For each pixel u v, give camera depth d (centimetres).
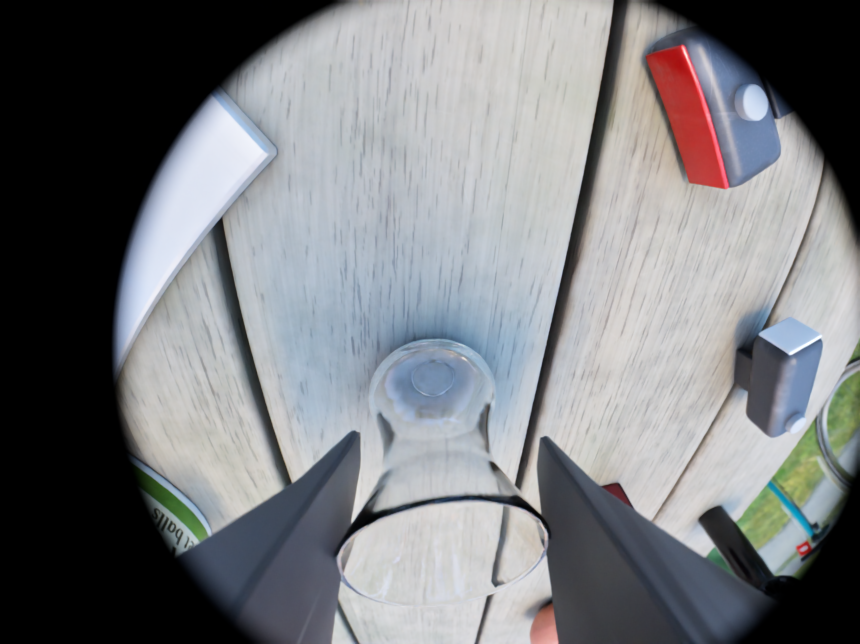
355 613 28.0
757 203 14.7
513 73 10.5
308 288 12.8
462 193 12.2
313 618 6.2
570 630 7.4
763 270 16.9
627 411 20.3
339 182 11.2
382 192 11.7
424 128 10.9
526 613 35.2
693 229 14.8
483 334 15.5
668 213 14.2
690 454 24.5
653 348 18.1
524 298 15.0
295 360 14.3
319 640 6.4
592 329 16.6
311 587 6.3
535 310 15.4
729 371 20.5
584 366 17.7
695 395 20.9
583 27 10.0
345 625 30.4
